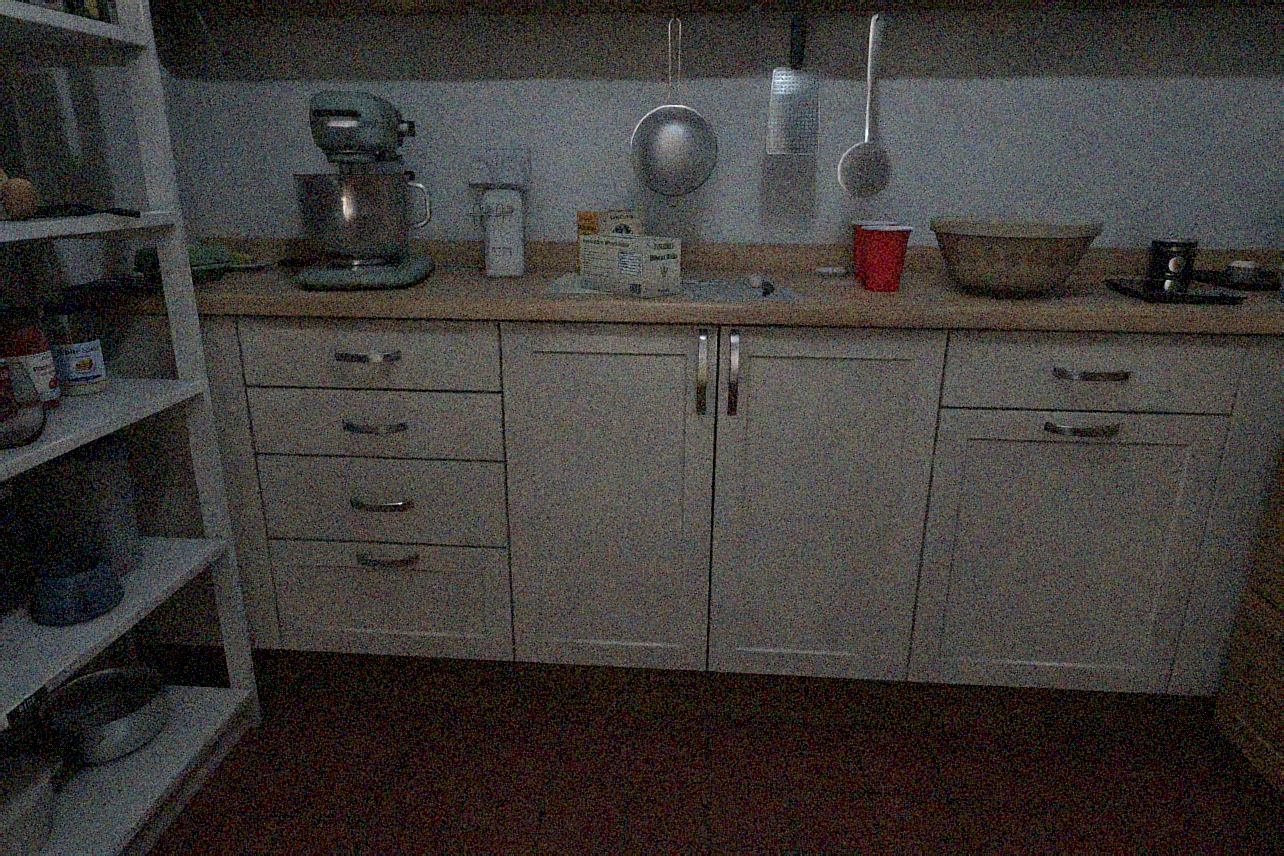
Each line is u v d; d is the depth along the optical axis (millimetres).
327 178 1478
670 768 1626
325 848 1432
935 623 1605
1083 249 1443
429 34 1803
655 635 1669
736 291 1558
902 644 1625
